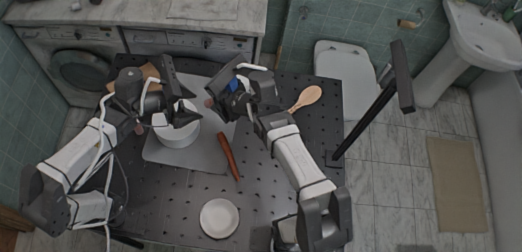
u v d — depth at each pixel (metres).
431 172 2.032
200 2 1.280
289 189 0.986
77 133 1.944
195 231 0.912
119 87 0.658
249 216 0.943
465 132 2.194
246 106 0.740
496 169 1.928
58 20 1.213
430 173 2.028
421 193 1.964
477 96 2.203
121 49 1.436
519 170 1.701
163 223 0.913
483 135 2.106
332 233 0.540
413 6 1.539
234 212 0.920
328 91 1.146
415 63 2.200
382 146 2.080
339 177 1.015
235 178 0.977
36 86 1.592
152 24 1.233
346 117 1.619
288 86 1.140
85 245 1.674
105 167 0.966
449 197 1.960
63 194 0.522
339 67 1.736
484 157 2.104
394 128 2.146
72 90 1.813
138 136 1.017
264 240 0.907
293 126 0.647
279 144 0.618
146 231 0.899
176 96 0.677
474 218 1.910
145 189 0.949
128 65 1.127
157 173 0.973
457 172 2.042
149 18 1.230
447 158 2.080
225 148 0.995
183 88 0.818
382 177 1.989
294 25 1.804
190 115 0.806
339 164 1.020
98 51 1.455
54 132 1.850
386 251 1.796
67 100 1.935
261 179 0.992
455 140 2.143
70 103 1.970
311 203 0.511
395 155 2.061
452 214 1.912
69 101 1.946
